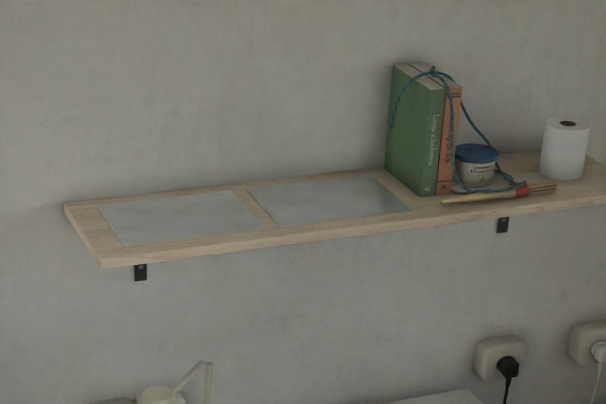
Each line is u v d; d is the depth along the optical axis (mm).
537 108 2440
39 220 2196
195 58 2158
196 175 2259
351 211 2202
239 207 2201
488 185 2321
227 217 2164
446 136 2224
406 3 2245
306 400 2572
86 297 2295
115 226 2119
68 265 2254
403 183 2312
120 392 2412
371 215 2191
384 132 2349
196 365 2225
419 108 2215
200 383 2465
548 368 2757
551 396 2799
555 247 2611
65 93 2108
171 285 2344
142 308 2345
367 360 2579
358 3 2214
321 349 2527
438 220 2201
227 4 2133
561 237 2604
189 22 2125
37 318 2281
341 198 2248
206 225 2134
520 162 2422
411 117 2247
